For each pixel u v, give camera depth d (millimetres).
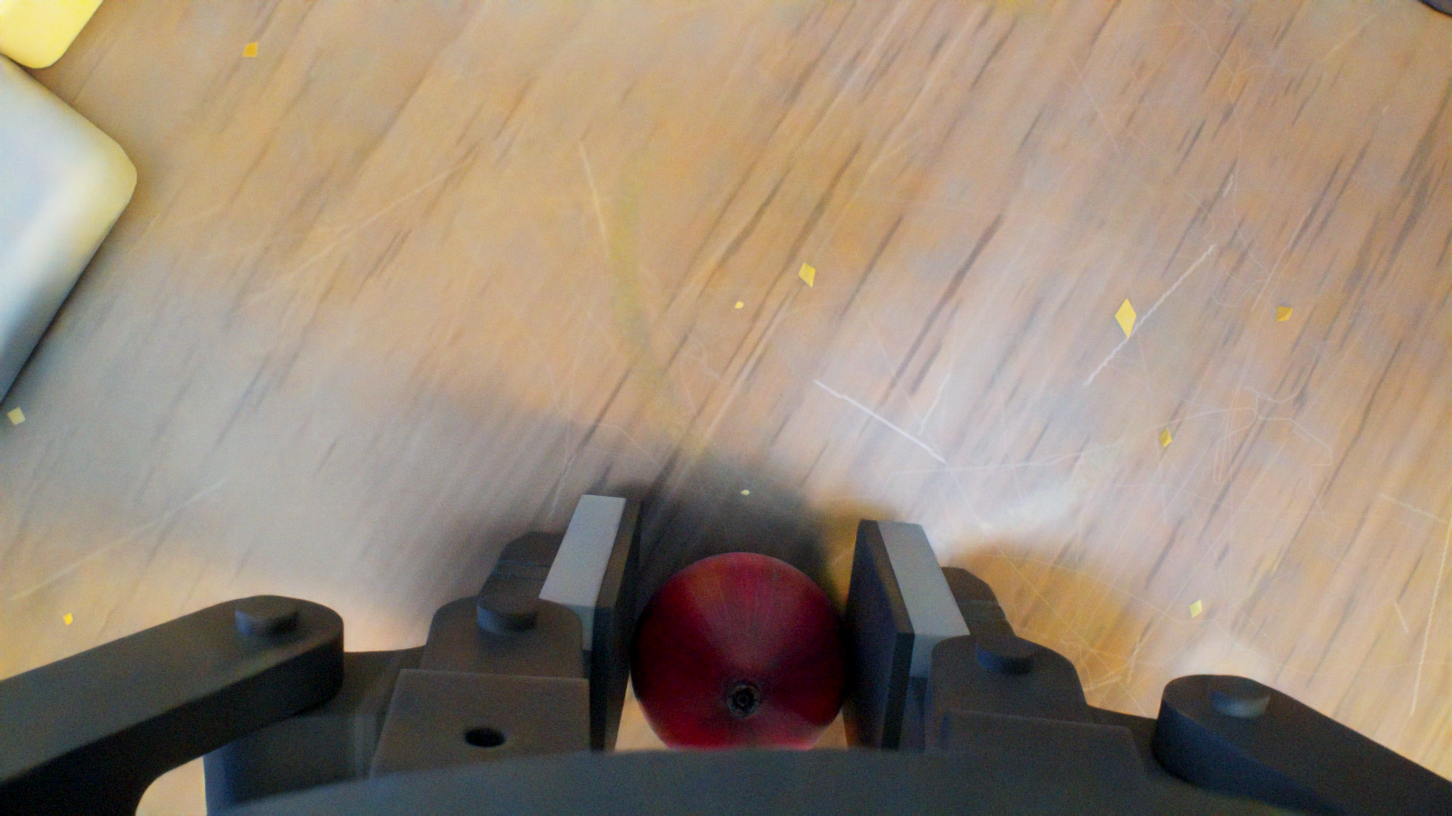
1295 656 153
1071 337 154
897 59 155
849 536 153
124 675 85
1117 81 155
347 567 153
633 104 155
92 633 153
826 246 154
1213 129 155
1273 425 154
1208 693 97
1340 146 155
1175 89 155
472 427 154
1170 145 155
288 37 155
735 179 154
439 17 155
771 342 154
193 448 154
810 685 130
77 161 139
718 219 154
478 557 153
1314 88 155
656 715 133
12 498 154
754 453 154
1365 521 153
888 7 155
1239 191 154
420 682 78
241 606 96
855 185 154
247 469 154
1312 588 153
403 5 155
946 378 154
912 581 123
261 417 154
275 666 90
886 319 154
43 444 154
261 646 92
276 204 154
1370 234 154
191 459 154
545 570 129
